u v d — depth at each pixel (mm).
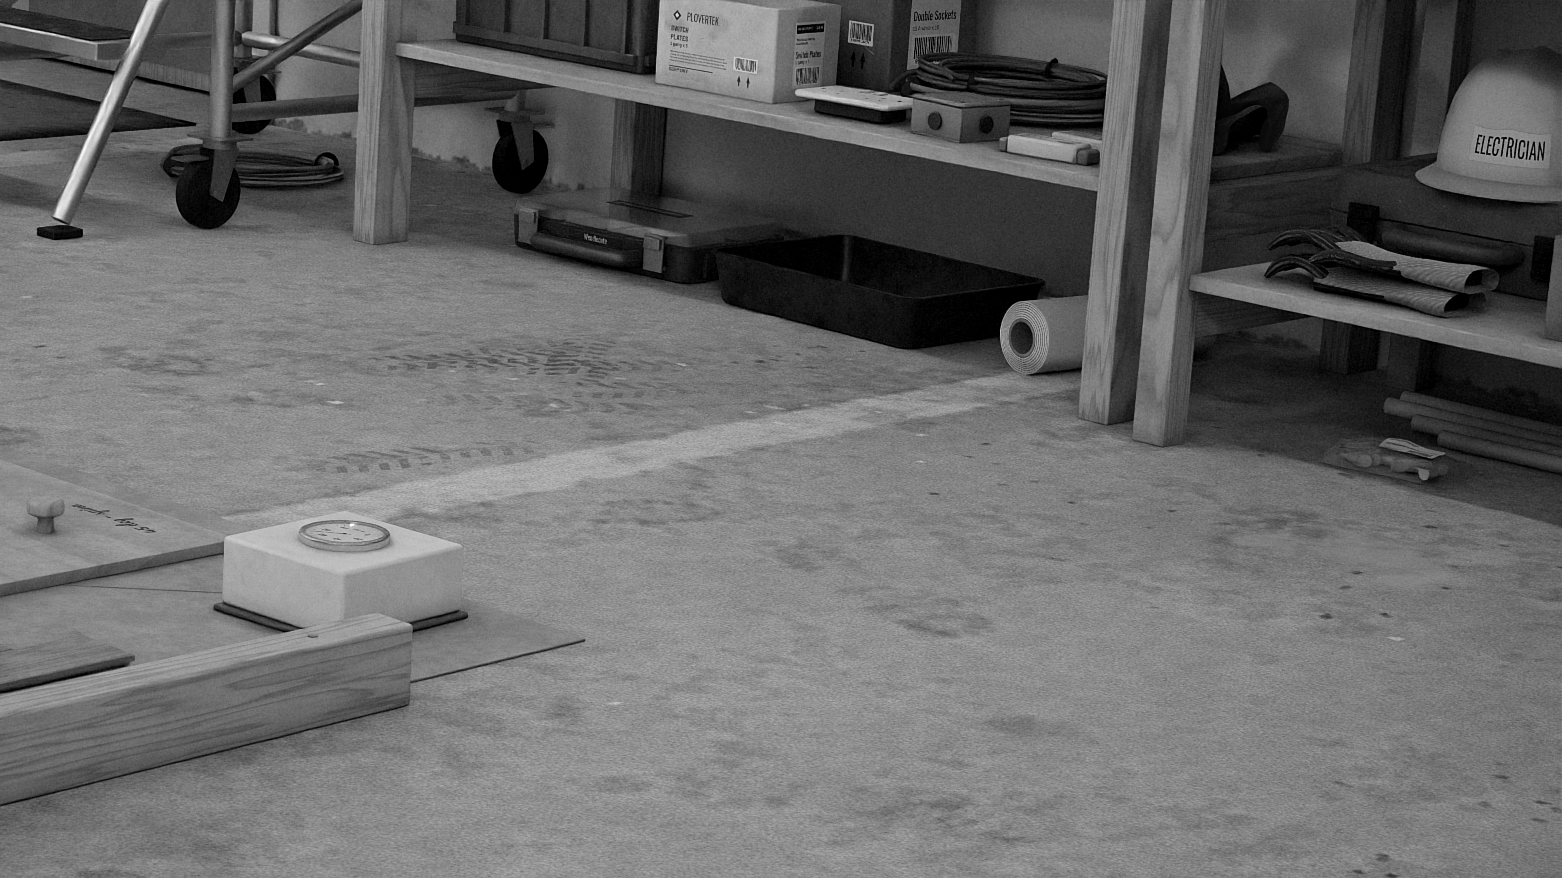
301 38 5023
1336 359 4504
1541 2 4335
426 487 3630
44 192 5154
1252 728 3019
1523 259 3981
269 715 2807
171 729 2733
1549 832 2805
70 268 4619
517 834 2640
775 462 3838
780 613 3265
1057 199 4861
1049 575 3459
